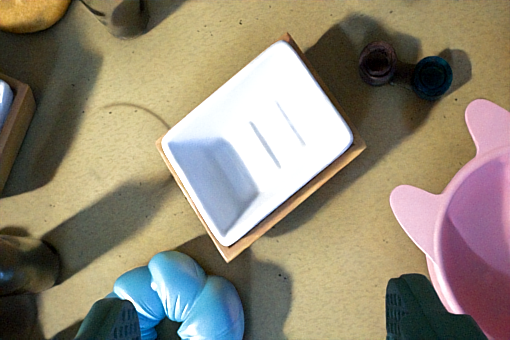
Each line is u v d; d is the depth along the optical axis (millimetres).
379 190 376
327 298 370
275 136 371
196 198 345
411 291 135
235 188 369
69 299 400
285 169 366
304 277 375
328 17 402
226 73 408
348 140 334
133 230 400
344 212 377
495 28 380
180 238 394
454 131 373
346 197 378
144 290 359
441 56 383
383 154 379
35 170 421
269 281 378
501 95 372
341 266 372
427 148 375
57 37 436
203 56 413
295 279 375
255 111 375
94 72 426
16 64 439
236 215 360
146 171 406
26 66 437
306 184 349
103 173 411
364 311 365
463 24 384
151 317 360
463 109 375
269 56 353
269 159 366
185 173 350
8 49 442
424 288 135
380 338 360
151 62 419
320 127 355
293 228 381
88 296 398
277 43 353
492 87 374
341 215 377
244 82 355
